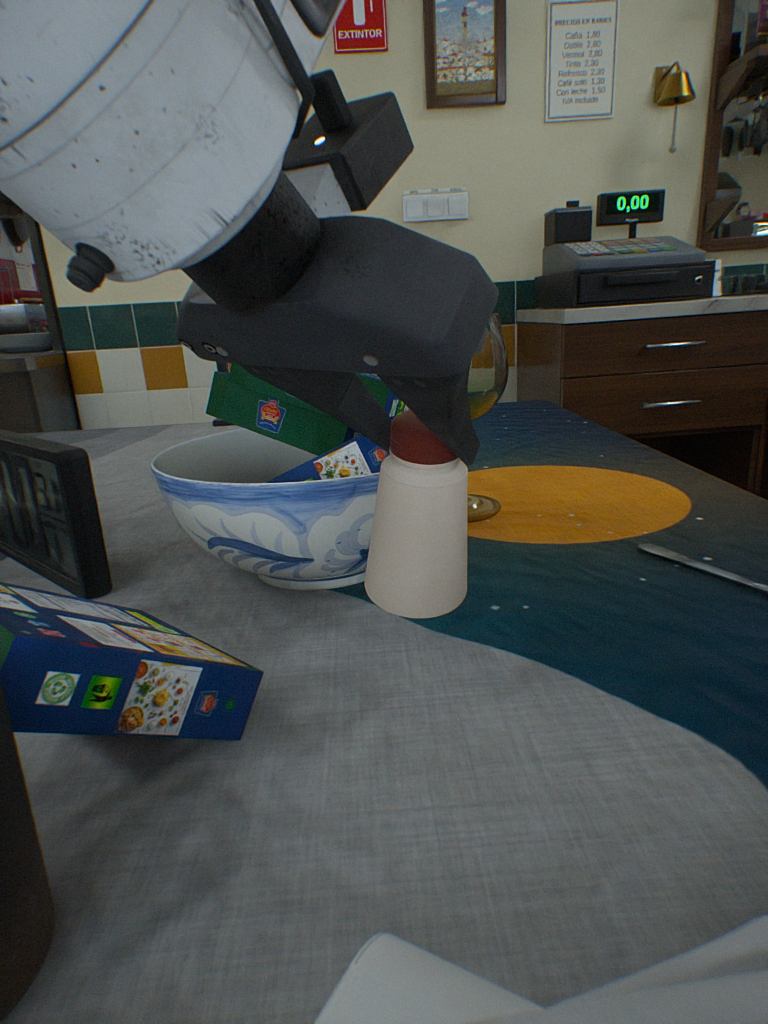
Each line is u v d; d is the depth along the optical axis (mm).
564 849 264
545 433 1078
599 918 234
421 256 221
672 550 558
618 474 804
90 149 163
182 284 2271
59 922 247
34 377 2085
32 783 322
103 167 167
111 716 285
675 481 760
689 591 481
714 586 487
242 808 296
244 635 455
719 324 1883
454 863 260
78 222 182
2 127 158
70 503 502
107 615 364
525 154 2218
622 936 227
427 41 2083
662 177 2266
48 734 359
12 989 214
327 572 482
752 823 272
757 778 296
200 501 450
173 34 158
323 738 340
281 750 333
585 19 2110
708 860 255
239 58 173
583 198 2270
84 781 320
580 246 2013
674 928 229
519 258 2313
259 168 184
